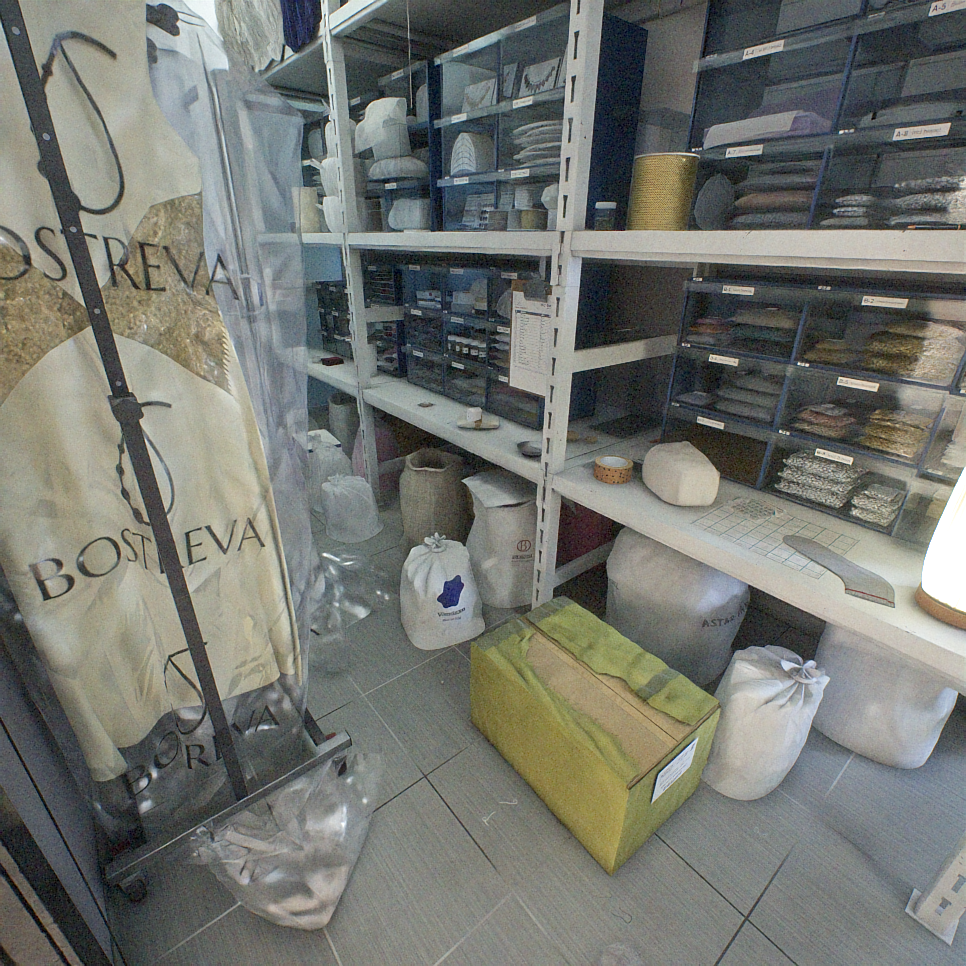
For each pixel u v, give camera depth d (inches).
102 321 27.96
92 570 36.46
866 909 43.18
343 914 42.42
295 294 128.60
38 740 37.99
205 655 38.48
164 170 31.56
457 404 89.04
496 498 72.05
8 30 22.38
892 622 38.69
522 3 68.61
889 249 32.53
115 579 37.94
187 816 49.43
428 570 70.99
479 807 50.72
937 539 37.69
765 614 78.06
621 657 52.20
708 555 48.91
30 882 25.63
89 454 34.31
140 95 29.67
